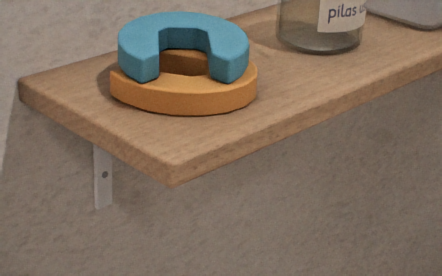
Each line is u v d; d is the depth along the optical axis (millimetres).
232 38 568
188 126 529
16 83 587
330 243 974
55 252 670
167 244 765
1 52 570
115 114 540
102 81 585
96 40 624
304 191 897
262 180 835
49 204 648
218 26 588
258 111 553
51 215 653
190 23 591
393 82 629
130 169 697
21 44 579
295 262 934
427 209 1126
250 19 712
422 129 1037
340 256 1002
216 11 704
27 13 574
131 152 510
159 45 584
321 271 982
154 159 496
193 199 769
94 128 532
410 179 1061
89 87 575
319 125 873
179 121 535
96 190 672
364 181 980
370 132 951
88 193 673
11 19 566
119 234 715
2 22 562
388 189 1029
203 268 817
